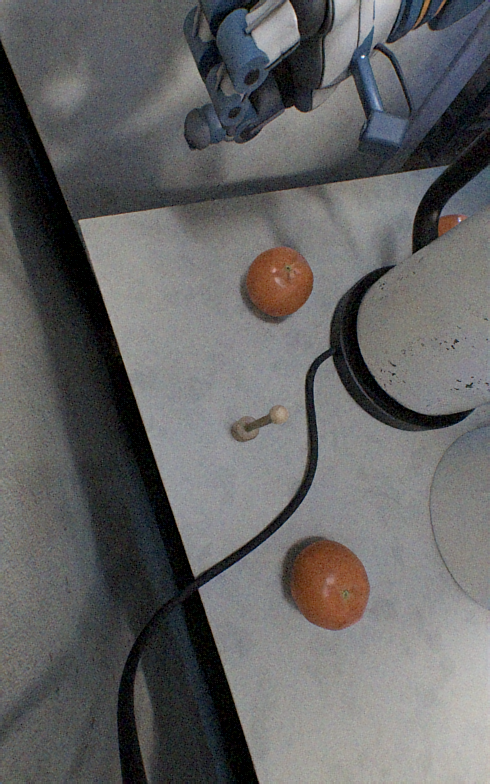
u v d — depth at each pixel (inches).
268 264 11.76
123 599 12.89
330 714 10.97
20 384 9.43
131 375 11.81
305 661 11.13
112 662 9.54
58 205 44.45
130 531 19.46
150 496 39.48
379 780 10.91
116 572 13.17
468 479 12.10
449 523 12.39
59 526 8.85
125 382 41.60
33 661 5.79
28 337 11.73
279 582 11.47
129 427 40.59
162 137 15.63
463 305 8.80
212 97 8.34
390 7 7.68
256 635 10.96
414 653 12.01
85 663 7.78
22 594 6.08
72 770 6.02
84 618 8.53
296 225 14.81
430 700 11.79
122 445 30.27
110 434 24.69
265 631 11.04
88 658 8.02
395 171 24.58
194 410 12.06
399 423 13.00
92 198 17.47
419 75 17.57
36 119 13.21
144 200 18.81
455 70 18.24
